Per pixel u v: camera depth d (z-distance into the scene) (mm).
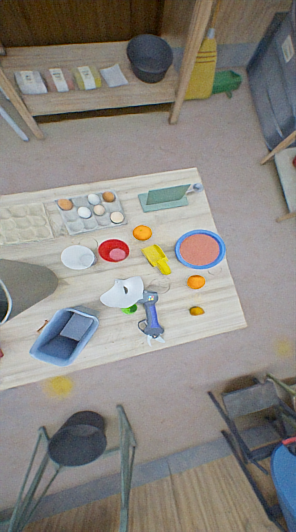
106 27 1107
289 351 1679
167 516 1198
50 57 1126
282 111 1337
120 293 609
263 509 1141
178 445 1585
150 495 1327
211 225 661
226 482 1312
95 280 619
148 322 609
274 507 1089
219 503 1209
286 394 1696
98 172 1400
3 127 1306
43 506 1393
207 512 1178
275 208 1596
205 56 1193
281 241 1618
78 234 602
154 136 1440
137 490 1373
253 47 1384
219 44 1319
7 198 574
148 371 1522
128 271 631
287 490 825
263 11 1184
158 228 637
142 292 554
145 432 1543
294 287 1655
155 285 645
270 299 1631
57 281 595
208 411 1606
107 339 633
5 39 1070
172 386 1554
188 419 1586
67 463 1284
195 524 1136
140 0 1025
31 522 1311
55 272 602
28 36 1077
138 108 1415
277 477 878
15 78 1056
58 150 1358
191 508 1213
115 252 620
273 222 1600
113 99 1182
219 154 1512
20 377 603
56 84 1096
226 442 1588
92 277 617
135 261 633
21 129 1321
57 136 1353
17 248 584
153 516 1212
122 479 1075
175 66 1405
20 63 1107
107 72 1163
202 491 1289
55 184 1366
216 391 1607
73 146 1369
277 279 1630
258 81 1425
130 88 1192
